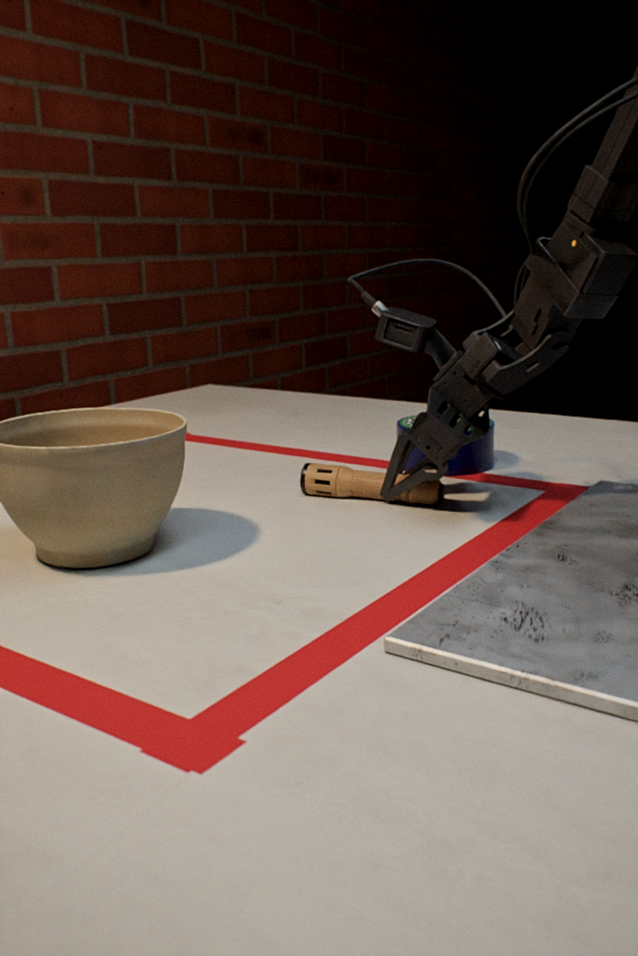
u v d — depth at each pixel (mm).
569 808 381
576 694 462
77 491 634
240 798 394
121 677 509
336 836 367
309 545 724
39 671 518
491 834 365
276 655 531
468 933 314
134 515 664
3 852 363
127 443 636
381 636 552
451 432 727
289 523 783
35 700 484
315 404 1367
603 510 760
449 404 777
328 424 1212
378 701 474
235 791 399
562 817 375
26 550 731
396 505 828
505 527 756
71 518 645
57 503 638
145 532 690
